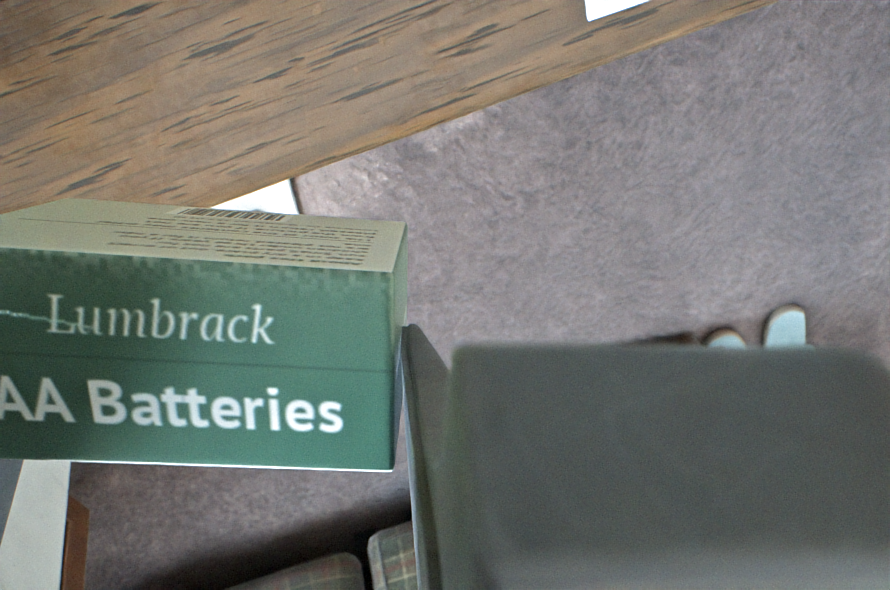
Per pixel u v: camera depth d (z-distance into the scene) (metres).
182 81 0.196
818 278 1.386
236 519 1.536
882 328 1.540
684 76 1.026
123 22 0.183
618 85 1.015
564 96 1.009
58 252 0.102
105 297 0.105
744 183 1.185
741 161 1.152
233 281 0.106
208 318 0.107
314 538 1.648
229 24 0.188
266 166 0.218
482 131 1.020
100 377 0.110
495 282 1.223
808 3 0.988
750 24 0.992
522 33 0.206
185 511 1.481
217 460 0.117
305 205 1.044
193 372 0.111
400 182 1.050
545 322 1.315
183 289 0.105
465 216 1.116
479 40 0.205
